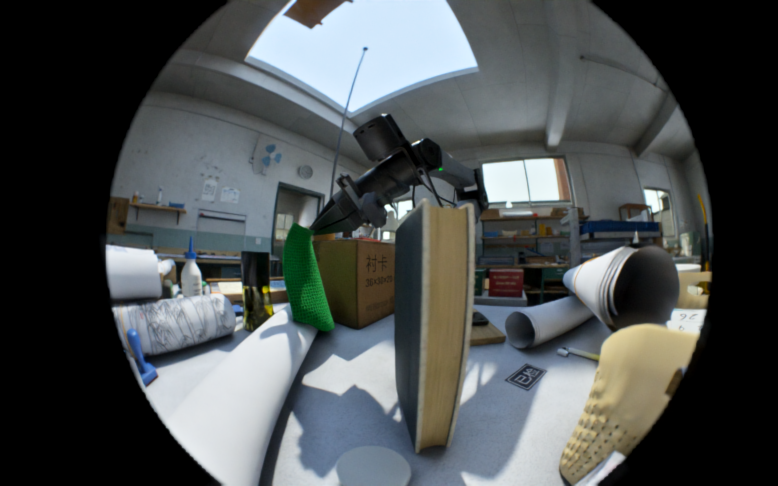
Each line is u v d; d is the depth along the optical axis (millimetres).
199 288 224
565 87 1103
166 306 89
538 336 232
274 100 1505
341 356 258
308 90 1736
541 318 248
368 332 371
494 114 2269
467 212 104
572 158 2351
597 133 1768
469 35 985
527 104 1856
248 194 2047
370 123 240
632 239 564
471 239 101
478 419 124
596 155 2054
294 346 179
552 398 121
